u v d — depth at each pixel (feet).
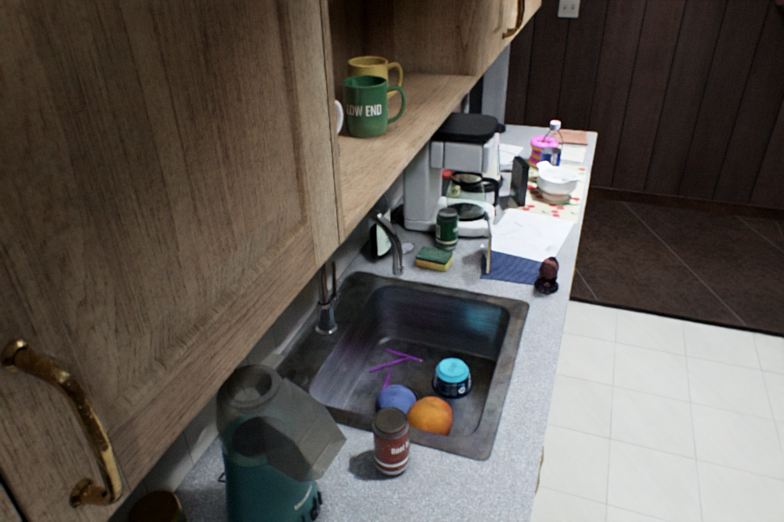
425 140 3.625
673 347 8.943
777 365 8.553
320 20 2.092
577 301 9.984
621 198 13.131
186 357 1.663
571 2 11.514
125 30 1.271
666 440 7.444
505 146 8.082
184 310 1.641
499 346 5.114
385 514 3.327
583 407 7.952
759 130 11.535
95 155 1.249
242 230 1.838
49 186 1.170
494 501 3.381
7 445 1.154
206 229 1.661
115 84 1.269
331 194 2.423
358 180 3.042
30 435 1.202
